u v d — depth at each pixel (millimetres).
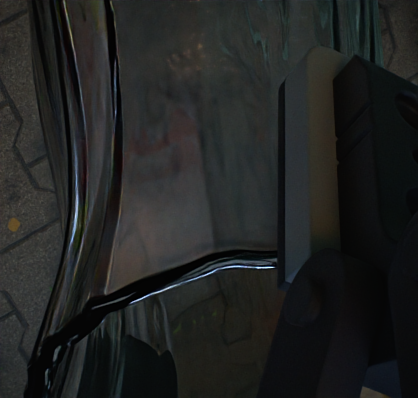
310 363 98
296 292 103
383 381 101
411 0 1563
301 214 115
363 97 121
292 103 129
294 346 102
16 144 1404
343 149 121
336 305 98
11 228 1457
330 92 129
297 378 99
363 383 103
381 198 109
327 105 127
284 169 124
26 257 1488
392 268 91
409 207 114
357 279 99
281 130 129
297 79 131
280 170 125
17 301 1516
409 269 86
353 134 120
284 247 115
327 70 132
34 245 1485
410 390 82
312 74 129
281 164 125
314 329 100
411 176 114
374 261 104
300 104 127
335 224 114
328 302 99
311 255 109
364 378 97
